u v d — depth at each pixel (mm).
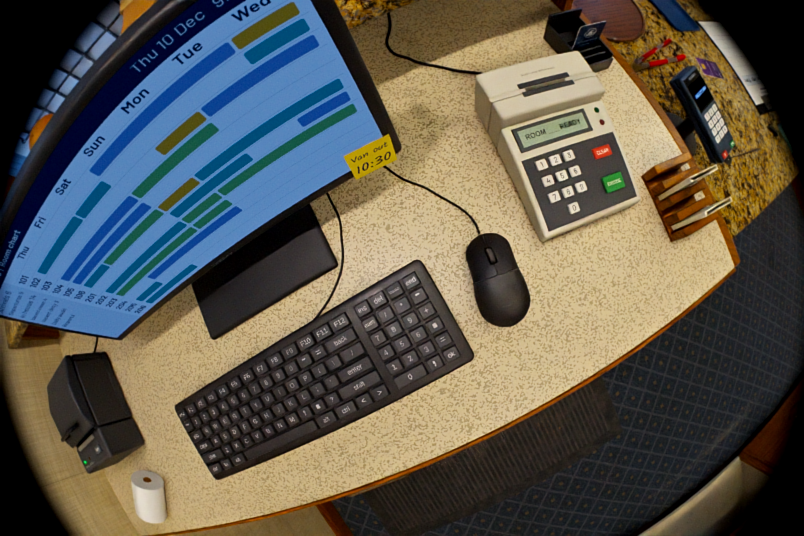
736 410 1149
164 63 168
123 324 414
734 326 1178
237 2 157
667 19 555
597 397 1270
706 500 1041
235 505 494
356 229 483
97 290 322
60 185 185
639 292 428
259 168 317
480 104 423
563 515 1262
